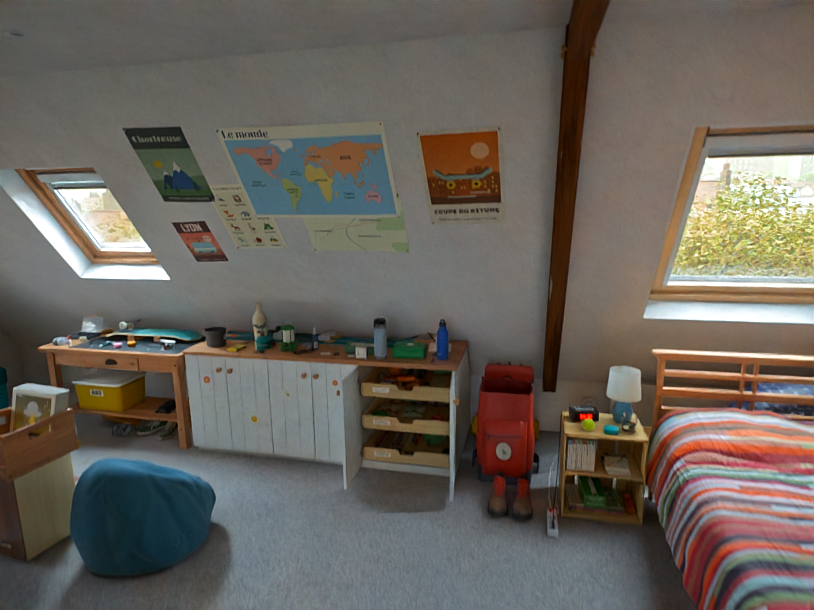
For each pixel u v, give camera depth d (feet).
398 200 9.556
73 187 11.716
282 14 6.282
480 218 9.527
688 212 9.382
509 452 10.287
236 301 12.798
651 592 7.739
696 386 11.901
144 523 7.923
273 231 10.734
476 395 13.461
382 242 10.423
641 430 9.361
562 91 7.298
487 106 7.909
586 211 9.017
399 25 6.744
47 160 10.362
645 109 7.523
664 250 10.097
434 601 7.634
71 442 9.112
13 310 15.047
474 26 6.830
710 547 6.450
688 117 7.500
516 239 9.762
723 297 10.601
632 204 8.750
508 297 10.982
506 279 10.595
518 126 8.063
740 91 7.112
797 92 6.995
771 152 8.320
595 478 10.078
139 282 12.917
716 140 8.238
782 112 7.221
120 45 7.391
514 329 11.732
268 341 11.807
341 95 8.196
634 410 12.229
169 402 13.201
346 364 10.978
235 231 10.934
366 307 12.076
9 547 8.663
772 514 6.712
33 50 7.559
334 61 7.803
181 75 8.427
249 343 12.361
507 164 8.598
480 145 8.410
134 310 13.915
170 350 12.311
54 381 13.053
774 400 9.234
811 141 7.989
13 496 8.362
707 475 7.625
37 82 9.018
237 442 11.986
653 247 9.342
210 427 12.083
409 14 6.352
